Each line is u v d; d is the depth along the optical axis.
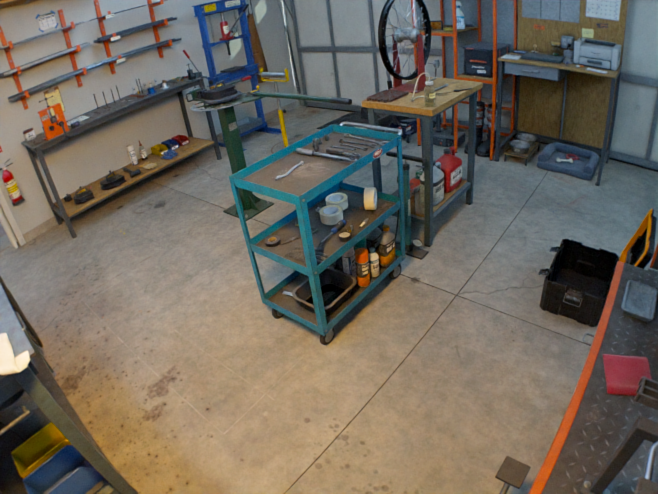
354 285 2.117
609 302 1.393
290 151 2.050
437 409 1.707
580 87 3.243
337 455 1.587
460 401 1.722
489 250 2.572
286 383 1.920
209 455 1.630
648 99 2.977
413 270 2.501
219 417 1.790
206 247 2.982
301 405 1.809
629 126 3.216
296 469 1.552
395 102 2.309
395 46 2.443
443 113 4.325
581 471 0.915
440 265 2.509
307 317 2.087
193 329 2.288
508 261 2.459
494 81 3.243
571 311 1.990
